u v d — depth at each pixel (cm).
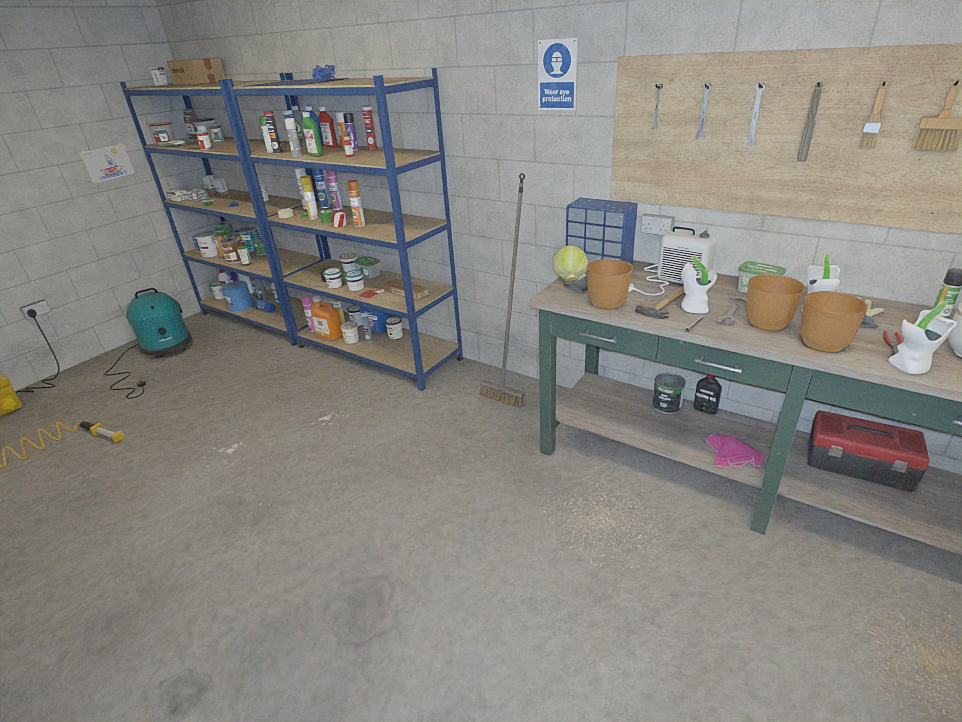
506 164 293.8
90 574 238.8
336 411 334.0
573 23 243.1
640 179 256.5
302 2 320.1
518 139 283.3
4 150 342.8
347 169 296.2
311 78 342.8
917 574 215.1
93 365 402.7
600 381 308.2
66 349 397.2
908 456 218.3
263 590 226.5
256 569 235.8
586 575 223.6
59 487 289.0
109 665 202.3
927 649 189.9
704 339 207.0
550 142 274.3
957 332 180.7
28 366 380.3
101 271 404.2
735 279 250.2
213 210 387.8
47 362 389.2
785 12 201.0
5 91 336.6
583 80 251.8
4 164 344.4
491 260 329.0
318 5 314.8
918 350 174.5
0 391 345.5
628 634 200.9
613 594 215.4
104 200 394.9
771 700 178.7
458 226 331.3
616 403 289.4
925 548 225.2
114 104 386.0
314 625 211.4
